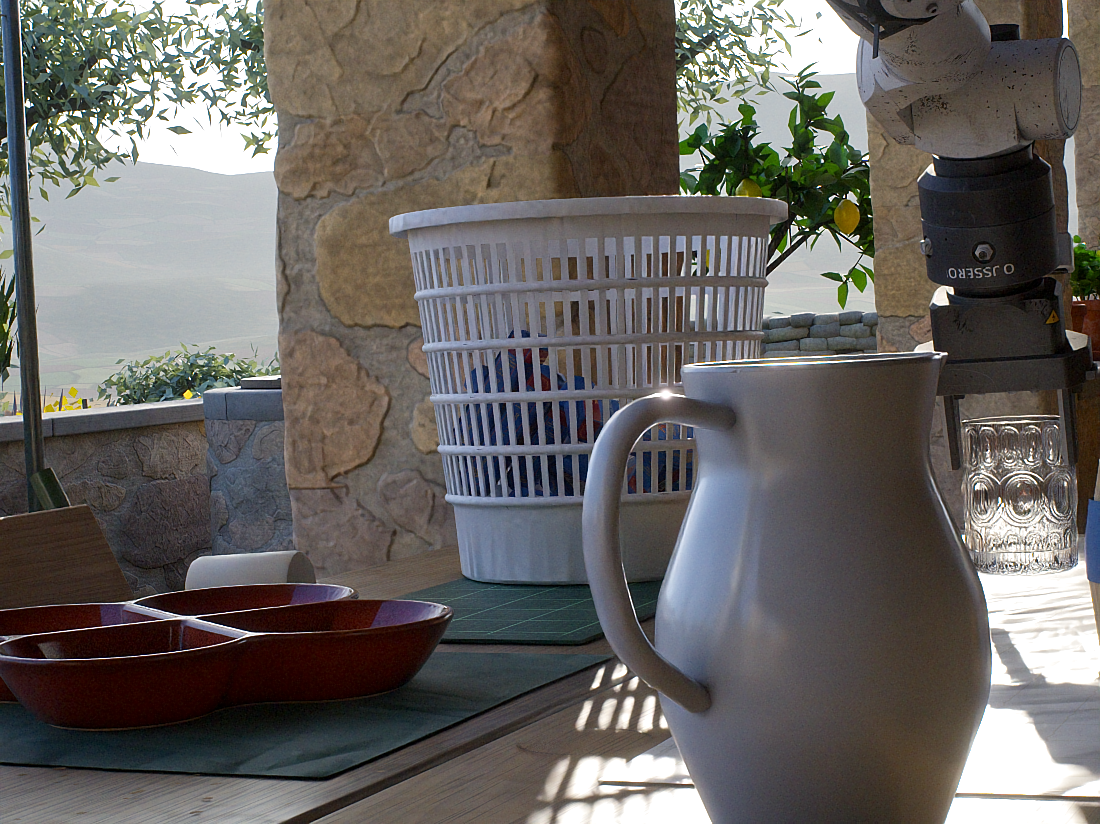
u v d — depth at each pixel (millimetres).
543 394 1588
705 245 1597
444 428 1666
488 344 1602
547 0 2292
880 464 758
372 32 2367
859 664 738
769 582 747
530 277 1581
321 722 1108
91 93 14227
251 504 6091
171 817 911
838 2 1271
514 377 1693
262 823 892
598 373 1828
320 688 1152
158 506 6706
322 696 1157
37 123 13900
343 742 1051
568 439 1682
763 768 753
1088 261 5851
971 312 1497
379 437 2393
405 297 2365
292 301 2427
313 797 938
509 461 1703
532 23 2292
